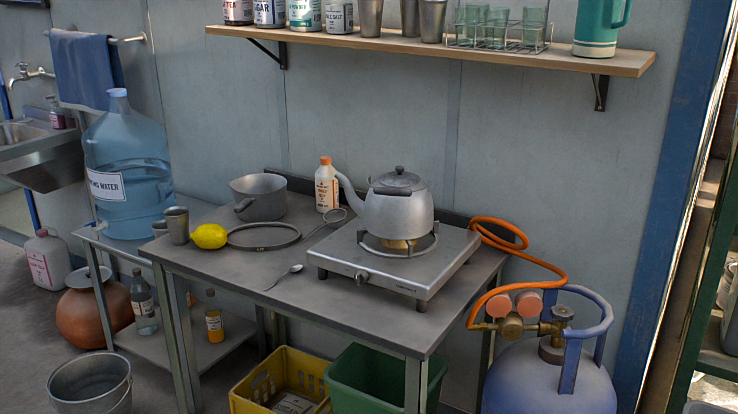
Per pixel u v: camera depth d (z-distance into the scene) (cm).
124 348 224.8
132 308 248.6
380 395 194.9
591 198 152.7
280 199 182.2
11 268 309.2
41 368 237.3
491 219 149.8
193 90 214.2
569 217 157.7
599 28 121.1
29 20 250.8
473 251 154.4
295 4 155.8
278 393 222.5
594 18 120.7
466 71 157.9
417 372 132.2
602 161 147.8
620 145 144.2
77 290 236.9
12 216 366.7
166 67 217.2
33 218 308.6
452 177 171.5
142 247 168.5
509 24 134.3
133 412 215.4
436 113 167.0
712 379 202.1
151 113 230.9
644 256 150.5
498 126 158.8
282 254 164.6
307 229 178.5
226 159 218.2
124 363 206.3
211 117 214.4
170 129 228.5
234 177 219.5
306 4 155.4
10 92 279.1
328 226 180.2
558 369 142.7
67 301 238.4
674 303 277.8
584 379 141.1
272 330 229.9
